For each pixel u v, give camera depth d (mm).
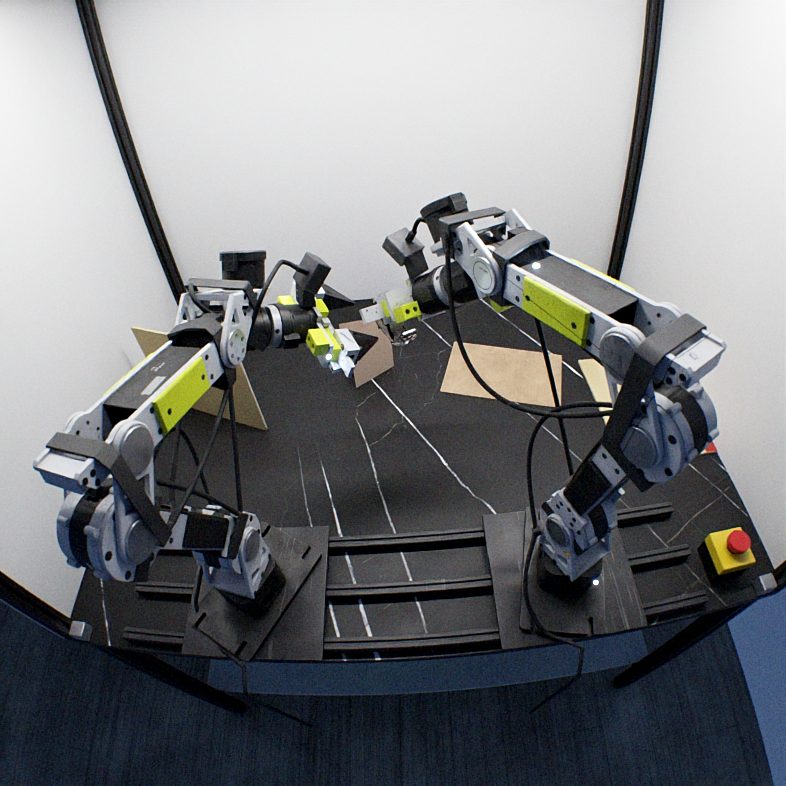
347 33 801
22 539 592
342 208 1091
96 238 846
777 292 606
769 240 604
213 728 1196
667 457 358
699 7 602
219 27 767
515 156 1003
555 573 593
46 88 630
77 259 785
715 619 732
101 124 825
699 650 1227
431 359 1081
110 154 874
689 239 844
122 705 1230
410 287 641
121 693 1261
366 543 741
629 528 731
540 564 644
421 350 1107
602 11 752
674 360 317
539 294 423
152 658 833
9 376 602
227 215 1084
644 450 368
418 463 874
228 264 538
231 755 1136
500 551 704
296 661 629
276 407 1009
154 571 738
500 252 459
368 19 782
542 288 416
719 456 808
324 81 873
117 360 927
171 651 634
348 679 1115
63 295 745
